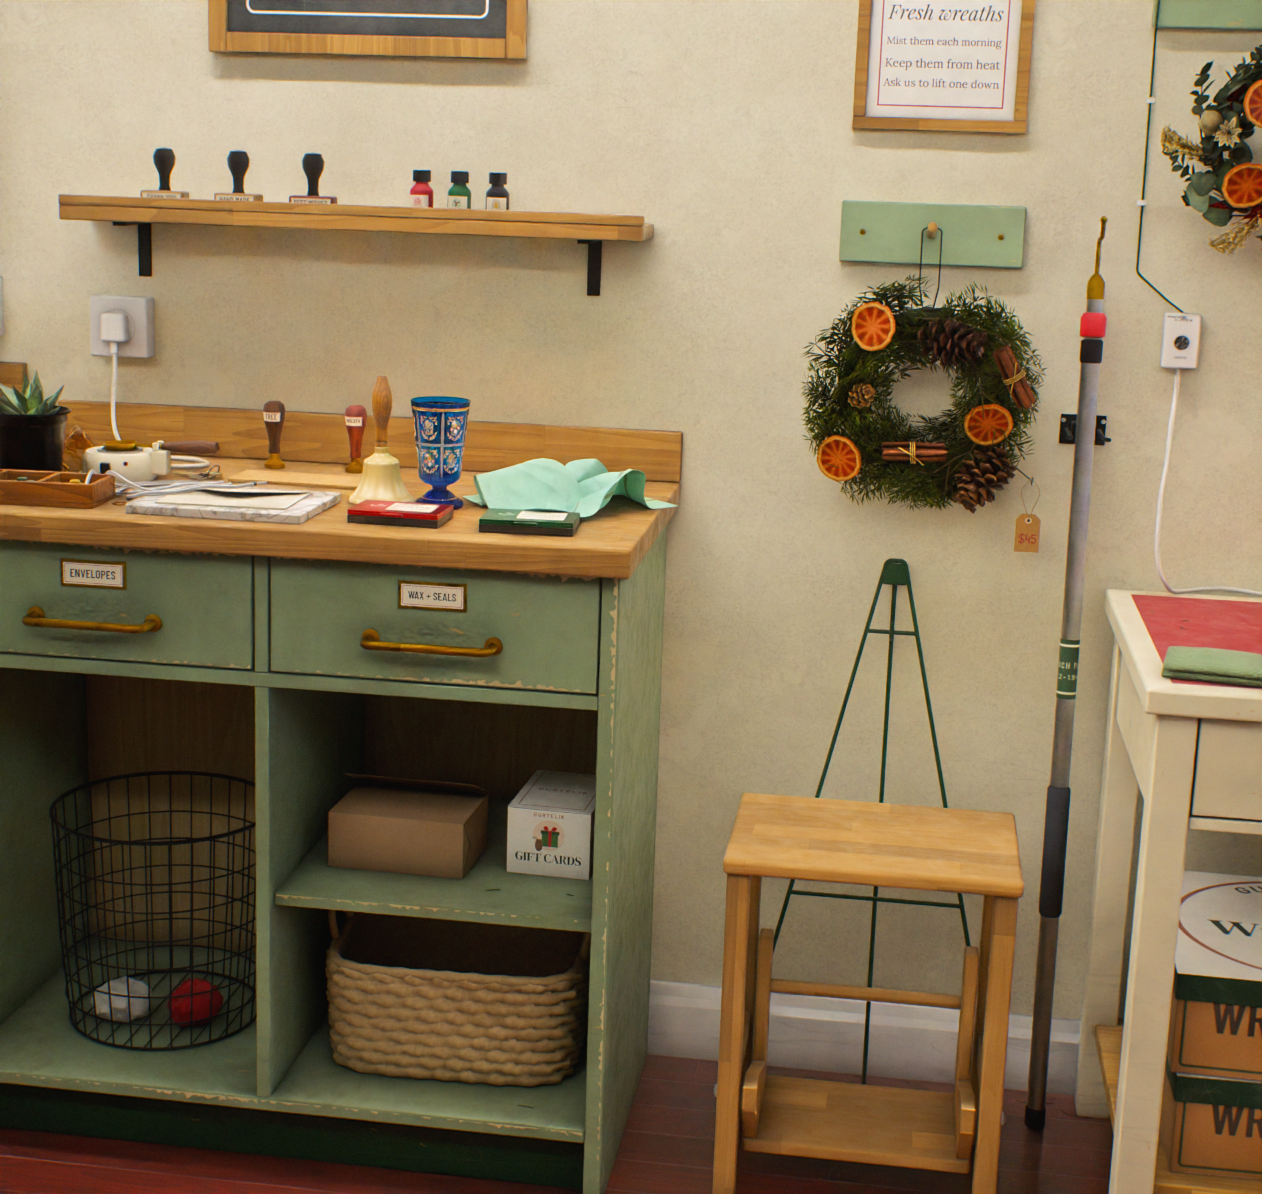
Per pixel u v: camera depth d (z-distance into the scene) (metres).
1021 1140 2.744
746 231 2.721
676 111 2.704
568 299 2.777
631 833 2.612
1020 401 2.628
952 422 2.696
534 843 2.605
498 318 2.797
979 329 2.595
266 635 2.442
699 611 2.837
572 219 2.639
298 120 2.785
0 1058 2.652
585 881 2.597
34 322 2.902
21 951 2.806
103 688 2.972
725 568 2.819
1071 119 2.629
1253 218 2.555
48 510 2.447
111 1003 2.745
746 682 2.847
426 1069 2.626
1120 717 2.644
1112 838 2.729
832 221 2.701
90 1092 2.661
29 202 2.867
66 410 2.626
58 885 2.919
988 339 2.623
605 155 2.730
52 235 2.872
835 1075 2.919
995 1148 2.488
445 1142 2.596
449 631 2.404
